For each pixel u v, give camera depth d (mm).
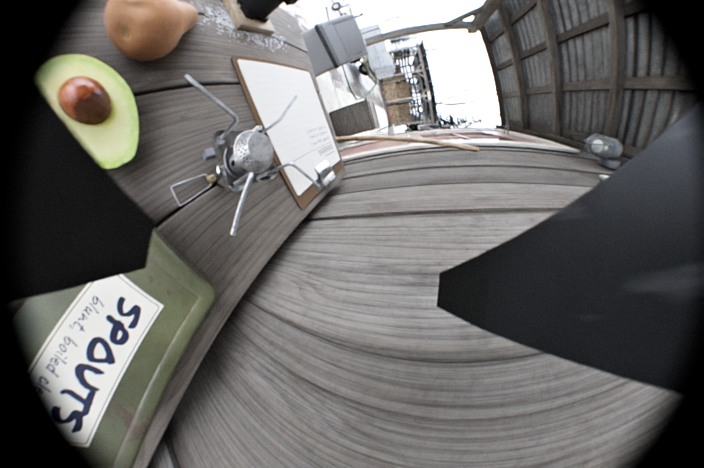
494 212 191
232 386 74
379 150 742
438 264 156
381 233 229
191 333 54
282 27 131
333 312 143
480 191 248
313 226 303
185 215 91
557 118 469
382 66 2122
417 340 101
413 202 263
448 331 98
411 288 144
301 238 278
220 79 89
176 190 79
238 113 131
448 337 94
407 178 382
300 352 105
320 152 315
